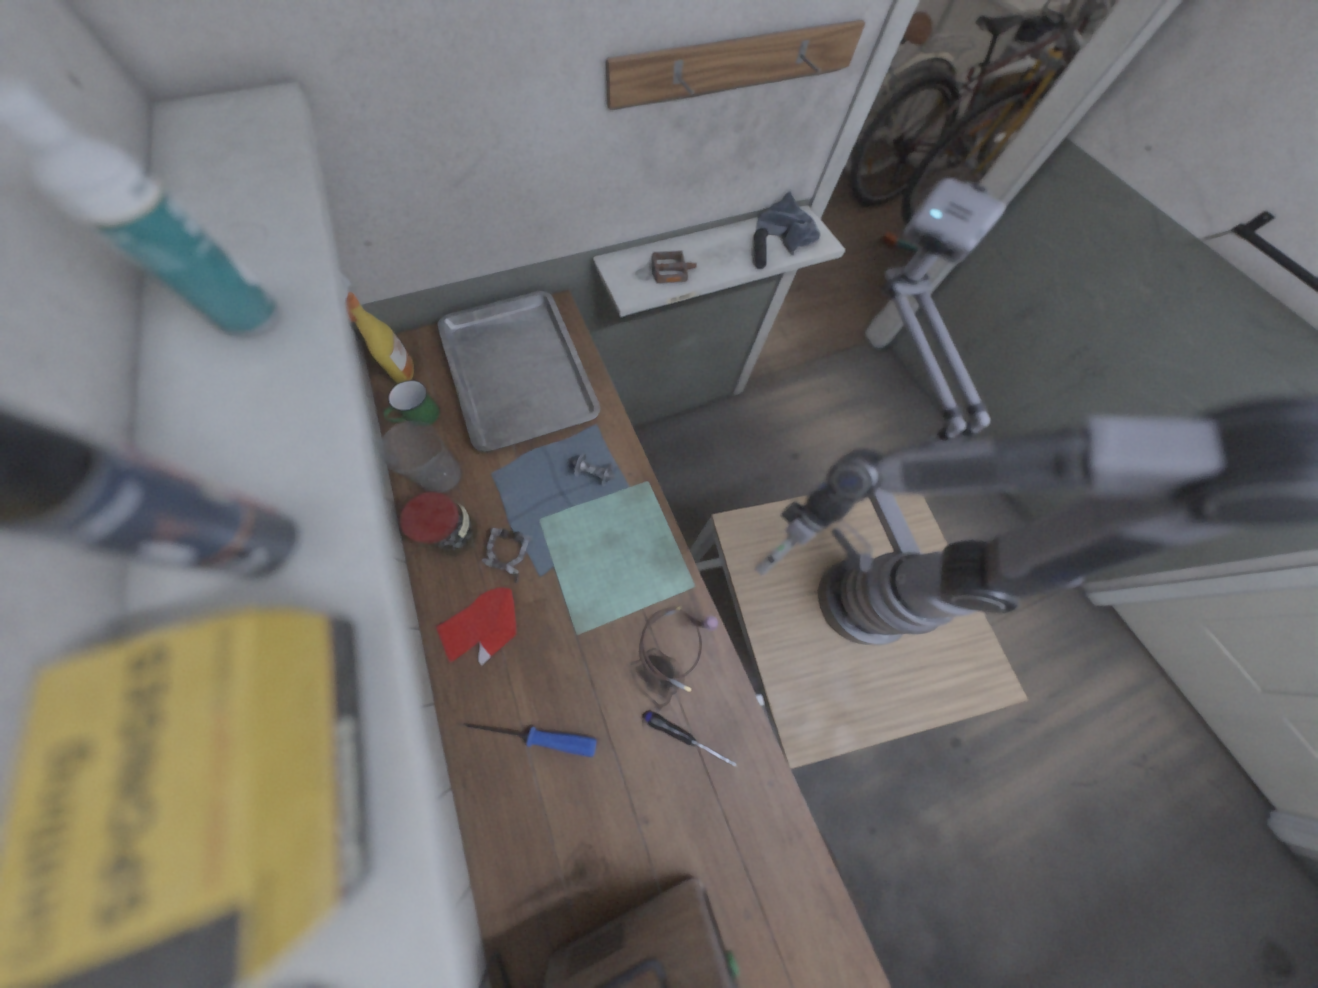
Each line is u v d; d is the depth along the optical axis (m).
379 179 0.779
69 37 0.488
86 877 0.192
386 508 0.842
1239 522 0.314
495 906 0.647
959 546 0.626
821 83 0.929
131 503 0.233
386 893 0.270
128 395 0.400
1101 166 1.328
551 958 0.611
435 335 1.077
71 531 0.217
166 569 0.343
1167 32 1.129
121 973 0.181
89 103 0.482
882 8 0.844
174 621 0.328
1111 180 1.318
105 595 0.323
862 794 1.483
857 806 1.468
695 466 1.967
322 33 0.601
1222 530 0.336
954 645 0.915
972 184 0.534
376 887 0.271
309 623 0.280
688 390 1.928
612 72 0.757
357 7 0.592
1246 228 1.084
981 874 1.407
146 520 0.242
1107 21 1.160
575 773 0.718
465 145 0.783
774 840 0.693
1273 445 0.279
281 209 0.516
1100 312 1.449
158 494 0.246
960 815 1.470
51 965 0.181
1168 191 1.221
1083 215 1.405
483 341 1.071
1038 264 1.565
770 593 0.943
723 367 1.863
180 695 0.222
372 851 0.278
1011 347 1.746
